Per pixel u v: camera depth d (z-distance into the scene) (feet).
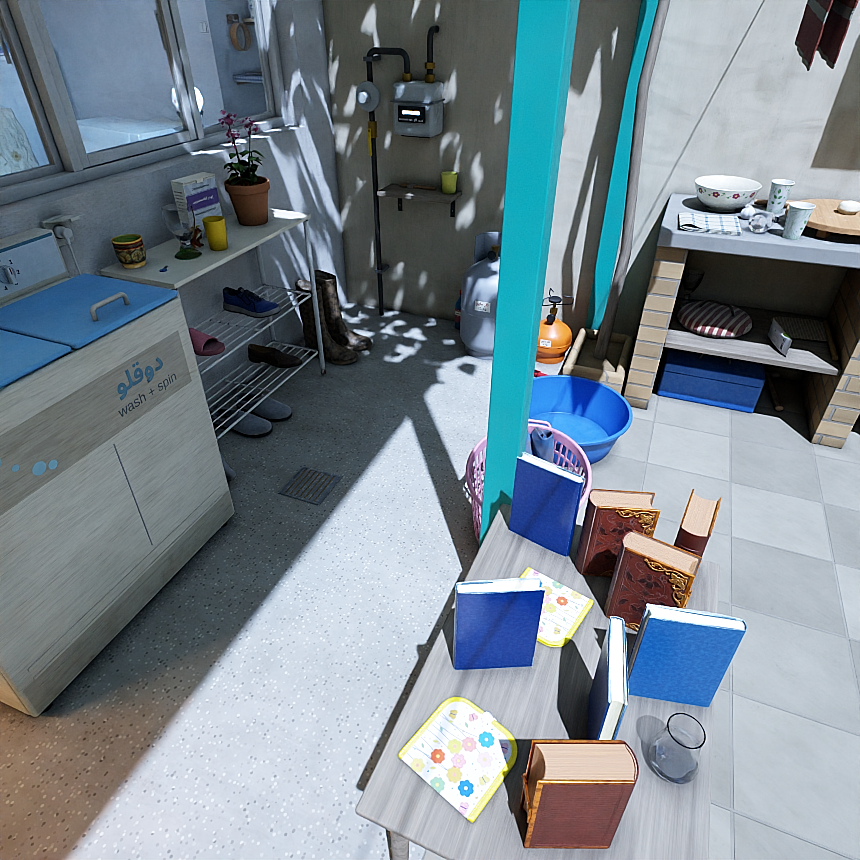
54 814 4.416
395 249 10.720
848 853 4.225
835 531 6.717
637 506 3.909
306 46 8.868
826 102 7.434
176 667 5.356
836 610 5.860
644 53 7.522
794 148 7.791
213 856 4.195
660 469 7.587
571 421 8.421
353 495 7.189
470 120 9.079
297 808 4.433
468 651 3.558
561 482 4.076
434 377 9.423
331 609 5.853
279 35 8.671
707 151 8.158
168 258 6.662
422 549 6.486
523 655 3.612
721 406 8.704
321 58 9.265
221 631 5.655
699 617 3.146
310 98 9.223
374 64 9.173
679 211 7.833
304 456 7.800
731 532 6.699
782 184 7.507
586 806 2.656
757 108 7.713
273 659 5.415
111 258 6.563
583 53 8.092
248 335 9.071
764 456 7.803
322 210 10.200
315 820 4.369
